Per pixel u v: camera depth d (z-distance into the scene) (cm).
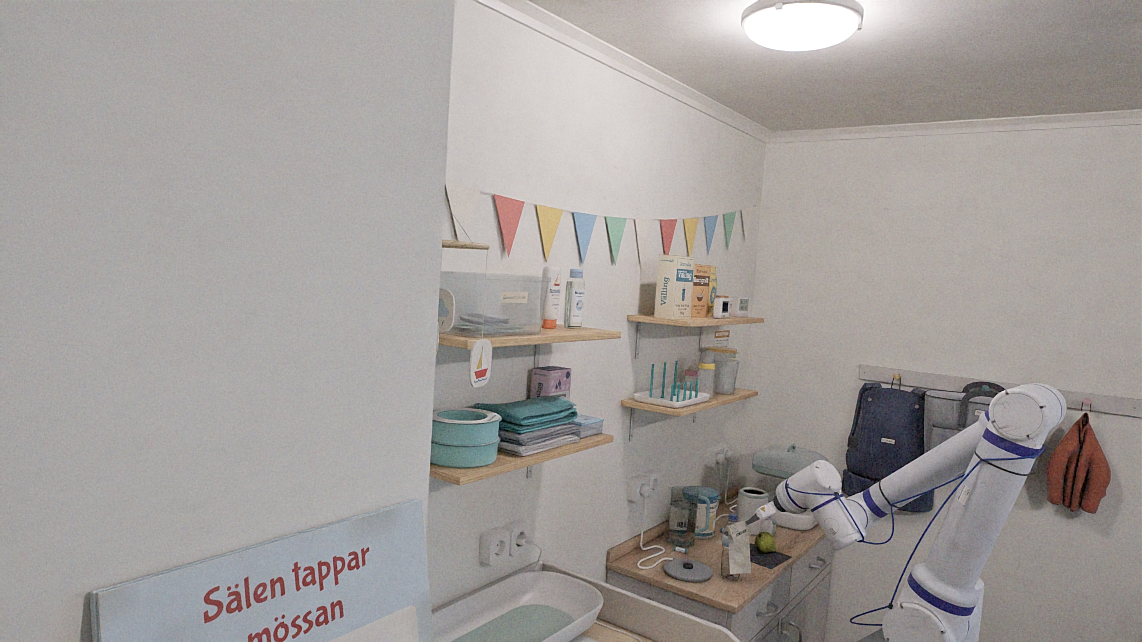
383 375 53.5
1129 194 240.5
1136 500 240.8
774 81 231.1
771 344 314.3
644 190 235.5
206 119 41.3
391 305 53.5
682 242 260.3
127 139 38.1
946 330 273.6
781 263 311.0
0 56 33.5
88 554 38.5
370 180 50.9
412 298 55.1
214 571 43.2
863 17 166.9
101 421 38.4
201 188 41.5
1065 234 251.1
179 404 41.6
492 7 169.7
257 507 46.3
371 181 51.0
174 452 41.7
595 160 211.6
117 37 37.3
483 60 170.6
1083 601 249.9
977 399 263.6
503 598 187.2
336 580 49.8
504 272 183.9
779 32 167.8
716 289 261.1
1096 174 245.6
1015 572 261.8
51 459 36.7
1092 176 246.3
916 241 279.3
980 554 172.5
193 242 41.4
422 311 56.0
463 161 168.5
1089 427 242.5
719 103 264.3
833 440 299.3
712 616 216.4
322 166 47.7
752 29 171.3
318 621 48.4
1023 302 258.8
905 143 280.9
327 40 47.1
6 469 35.2
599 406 226.1
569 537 219.5
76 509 37.8
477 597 180.1
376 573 52.5
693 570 231.3
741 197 298.5
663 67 223.8
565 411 179.8
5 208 34.2
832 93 240.9
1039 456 256.8
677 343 264.7
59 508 37.2
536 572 195.6
